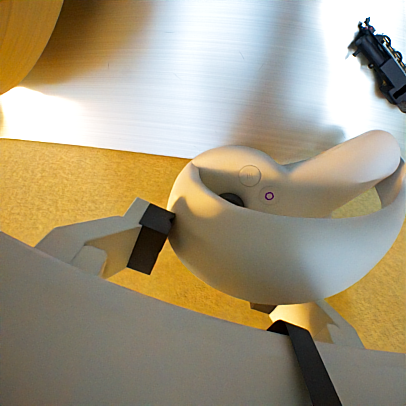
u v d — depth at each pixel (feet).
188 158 0.777
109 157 0.773
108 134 0.760
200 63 0.583
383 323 0.383
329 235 0.186
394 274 0.472
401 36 0.455
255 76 0.584
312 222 0.191
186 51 0.568
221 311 0.400
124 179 0.682
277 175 0.371
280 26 0.501
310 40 0.508
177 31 0.539
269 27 0.506
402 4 0.413
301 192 0.380
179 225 0.254
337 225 0.191
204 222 0.225
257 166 0.365
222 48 0.553
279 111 0.632
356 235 0.192
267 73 0.575
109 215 0.563
